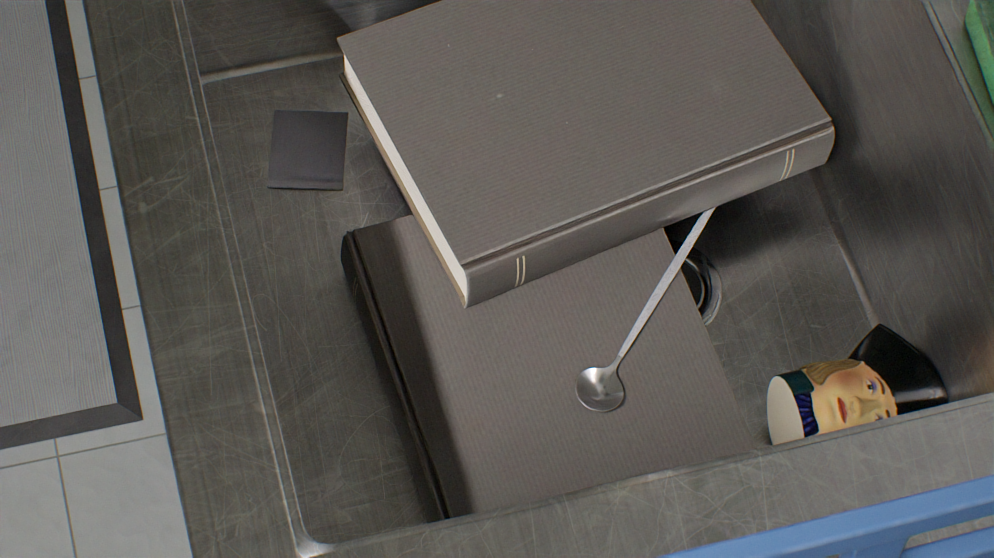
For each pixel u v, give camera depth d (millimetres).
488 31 1489
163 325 1141
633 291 1434
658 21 1498
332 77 1578
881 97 1381
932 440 1117
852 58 1420
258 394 1121
